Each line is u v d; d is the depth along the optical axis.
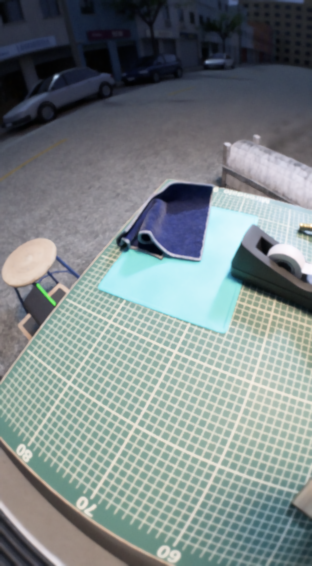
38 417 0.235
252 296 0.307
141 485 0.180
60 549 0.184
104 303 0.334
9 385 0.264
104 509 0.165
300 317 0.274
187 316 0.301
